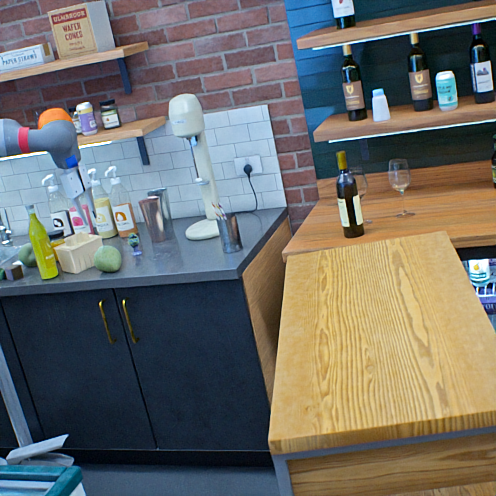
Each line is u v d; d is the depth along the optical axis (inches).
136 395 122.08
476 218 104.54
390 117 111.63
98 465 133.78
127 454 131.43
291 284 88.64
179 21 126.28
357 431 58.46
